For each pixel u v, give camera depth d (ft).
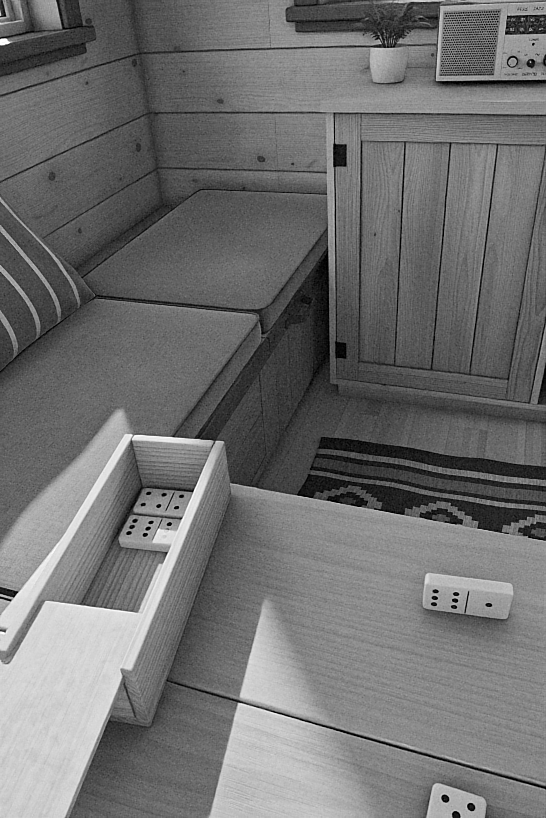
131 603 1.275
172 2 5.878
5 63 4.570
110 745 1.063
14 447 3.296
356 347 5.662
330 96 4.651
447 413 5.866
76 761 0.893
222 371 3.856
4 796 0.859
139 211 6.645
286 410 5.395
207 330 4.176
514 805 0.948
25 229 4.272
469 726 1.052
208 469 1.369
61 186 5.429
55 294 4.254
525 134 4.305
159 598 1.101
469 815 0.918
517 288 4.933
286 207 6.033
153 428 3.369
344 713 1.085
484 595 1.185
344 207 4.995
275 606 1.273
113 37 5.801
